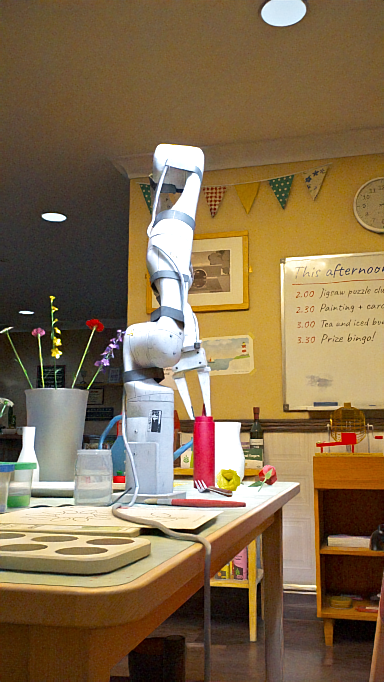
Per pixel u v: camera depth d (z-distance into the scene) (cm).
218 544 76.9
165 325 123.6
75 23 256.6
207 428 159.2
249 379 345.6
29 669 52.7
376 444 324.9
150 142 357.1
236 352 349.6
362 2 244.2
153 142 357.1
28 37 265.4
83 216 472.6
